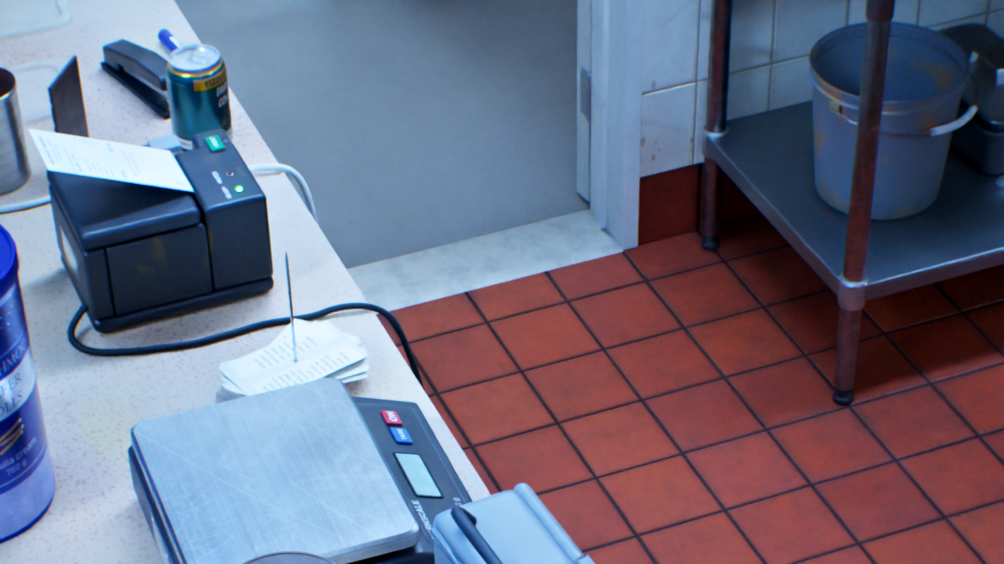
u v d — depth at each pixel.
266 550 1.994
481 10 5.257
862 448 4.059
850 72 4.191
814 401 4.162
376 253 4.541
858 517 3.922
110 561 2.115
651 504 3.959
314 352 2.291
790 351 4.274
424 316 4.381
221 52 5.142
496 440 4.101
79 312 2.361
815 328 4.326
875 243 4.075
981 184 4.208
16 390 2.065
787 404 4.157
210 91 2.562
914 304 4.375
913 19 4.464
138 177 2.324
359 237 4.584
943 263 4.025
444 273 4.477
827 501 3.956
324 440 2.105
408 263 4.505
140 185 2.359
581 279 4.460
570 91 4.983
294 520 2.023
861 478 3.998
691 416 4.137
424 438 2.180
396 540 2.006
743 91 4.412
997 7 4.525
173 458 2.090
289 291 2.227
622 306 4.392
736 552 3.863
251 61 5.109
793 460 4.041
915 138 4.007
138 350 2.345
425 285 4.448
